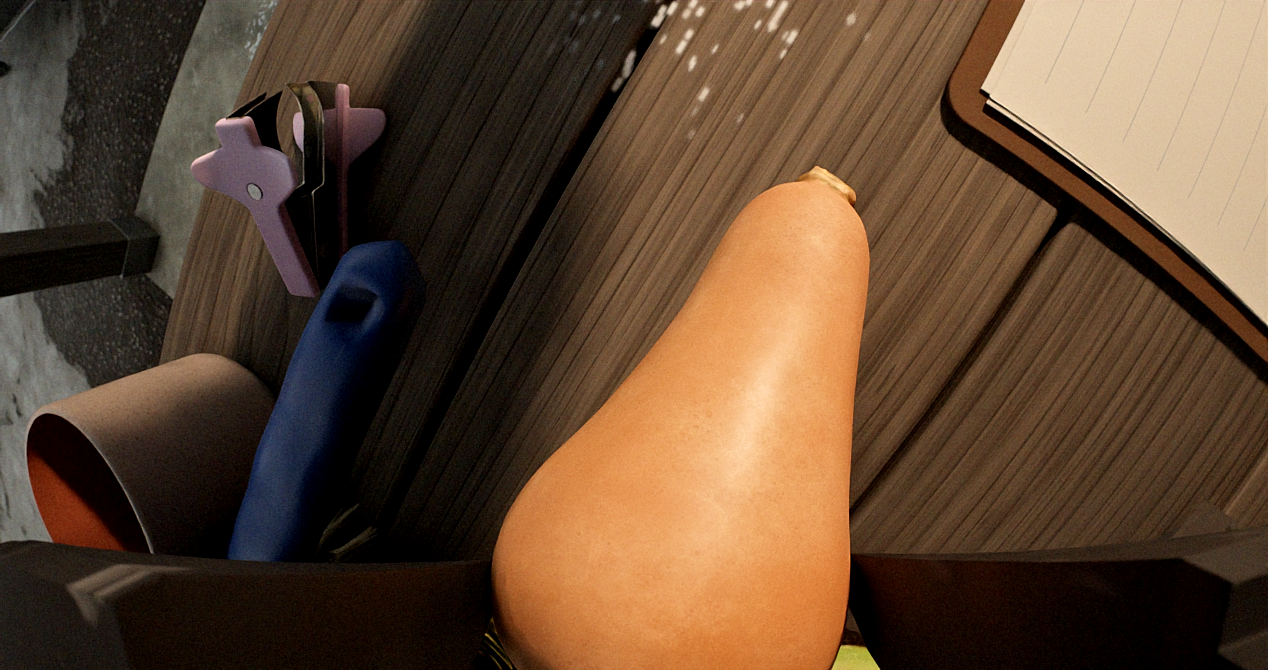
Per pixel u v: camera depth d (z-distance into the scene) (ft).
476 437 0.649
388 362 0.396
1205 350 0.498
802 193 0.385
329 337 0.375
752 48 0.524
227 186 0.491
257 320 0.671
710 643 0.252
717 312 0.355
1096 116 0.463
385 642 0.230
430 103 0.582
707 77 0.536
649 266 0.580
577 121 0.563
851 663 0.527
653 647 0.250
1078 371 0.530
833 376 0.335
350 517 0.706
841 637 0.299
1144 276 0.499
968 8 0.482
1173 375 0.510
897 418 0.571
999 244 0.521
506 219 0.594
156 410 0.509
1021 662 0.177
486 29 0.558
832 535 0.301
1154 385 0.516
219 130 0.448
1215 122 0.437
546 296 0.603
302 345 0.383
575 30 0.545
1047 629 0.166
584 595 0.266
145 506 0.442
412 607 0.254
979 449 0.563
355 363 0.378
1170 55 0.434
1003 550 0.579
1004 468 0.562
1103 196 0.484
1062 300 0.520
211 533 0.520
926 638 0.243
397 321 0.377
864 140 0.525
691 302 0.383
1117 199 0.481
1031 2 0.458
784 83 0.526
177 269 3.800
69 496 0.529
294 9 0.584
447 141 0.587
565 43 0.550
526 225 0.593
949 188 0.520
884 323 0.555
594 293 0.594
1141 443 0.530
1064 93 0.465
